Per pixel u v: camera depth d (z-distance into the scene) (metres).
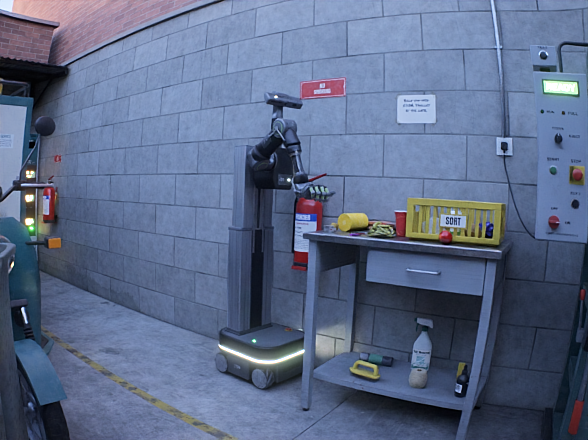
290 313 2.615
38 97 4.569
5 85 4.398
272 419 1.889
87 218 3.899
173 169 3.152
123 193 3.527
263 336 2.372
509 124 1.864
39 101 4.680
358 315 2.364
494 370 1.927
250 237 2.393
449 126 2.043
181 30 3.100
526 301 1.842
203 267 3.008
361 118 2.313
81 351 2.454
